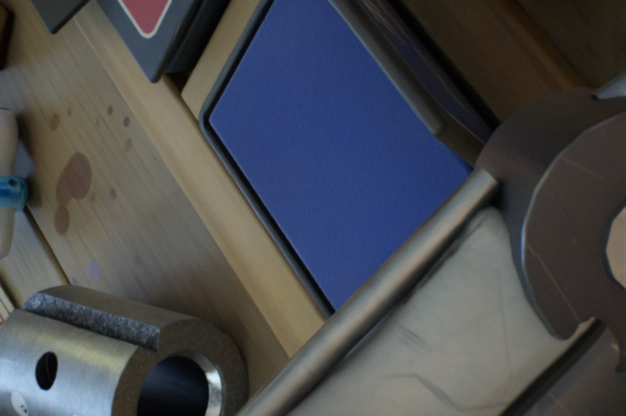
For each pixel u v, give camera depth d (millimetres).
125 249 439
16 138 473
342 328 78
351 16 248
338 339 78
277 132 359
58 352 391
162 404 409
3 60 483
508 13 306
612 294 72
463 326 74
